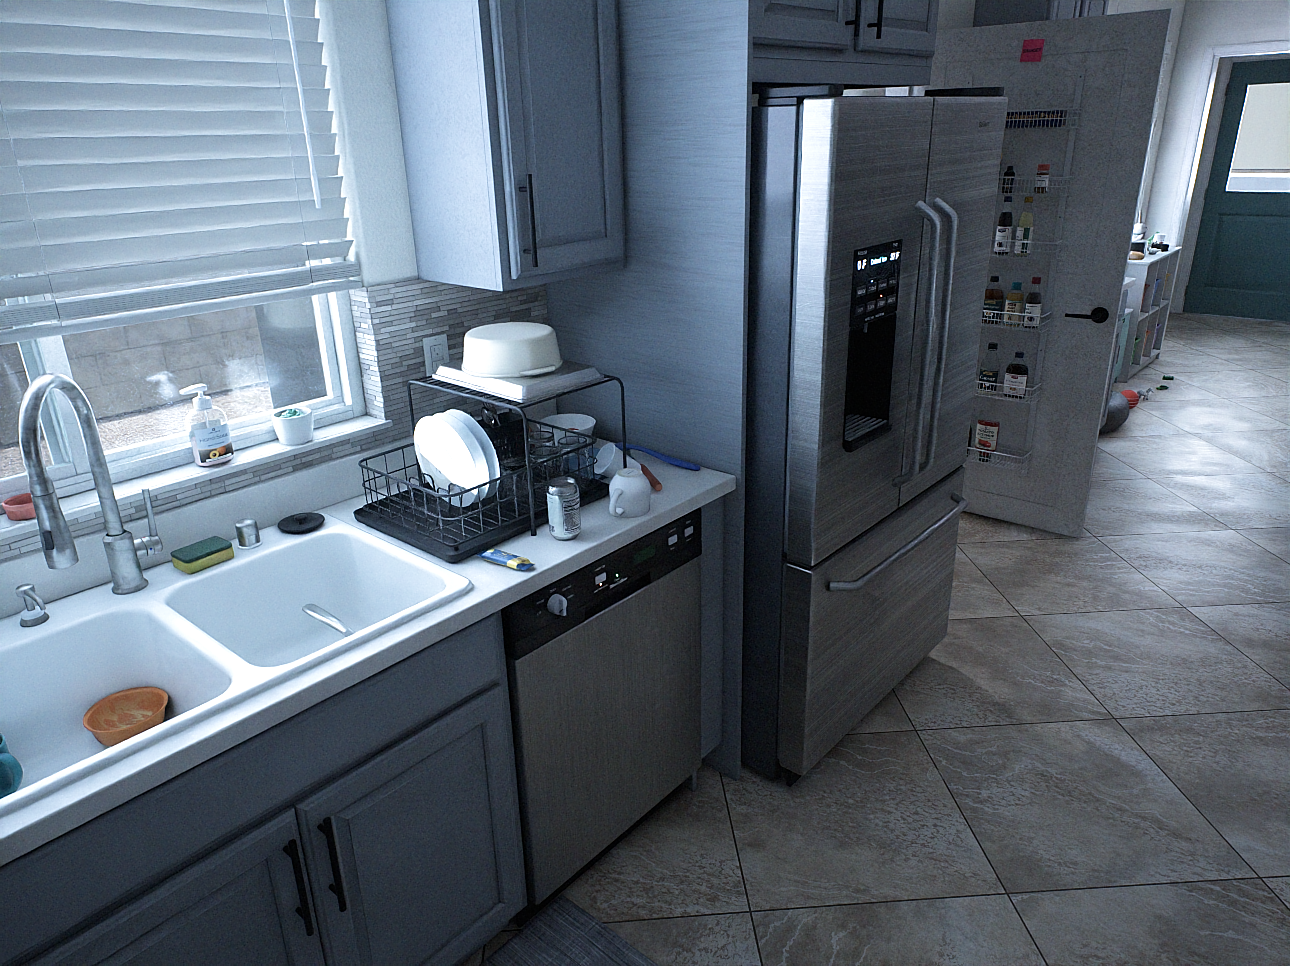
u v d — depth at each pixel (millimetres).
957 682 2935
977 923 2067
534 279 2018
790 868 2225
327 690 1433
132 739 1278
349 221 2014
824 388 2022
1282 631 3186
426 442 1912
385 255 2065
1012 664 3025
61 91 1557
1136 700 2830
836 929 2058
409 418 2205
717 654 2387
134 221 1683
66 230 1610
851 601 2385
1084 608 3356
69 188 1606
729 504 2238
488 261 1958
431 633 1570
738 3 1834
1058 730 2700
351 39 1897
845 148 1864
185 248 1767
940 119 2157
